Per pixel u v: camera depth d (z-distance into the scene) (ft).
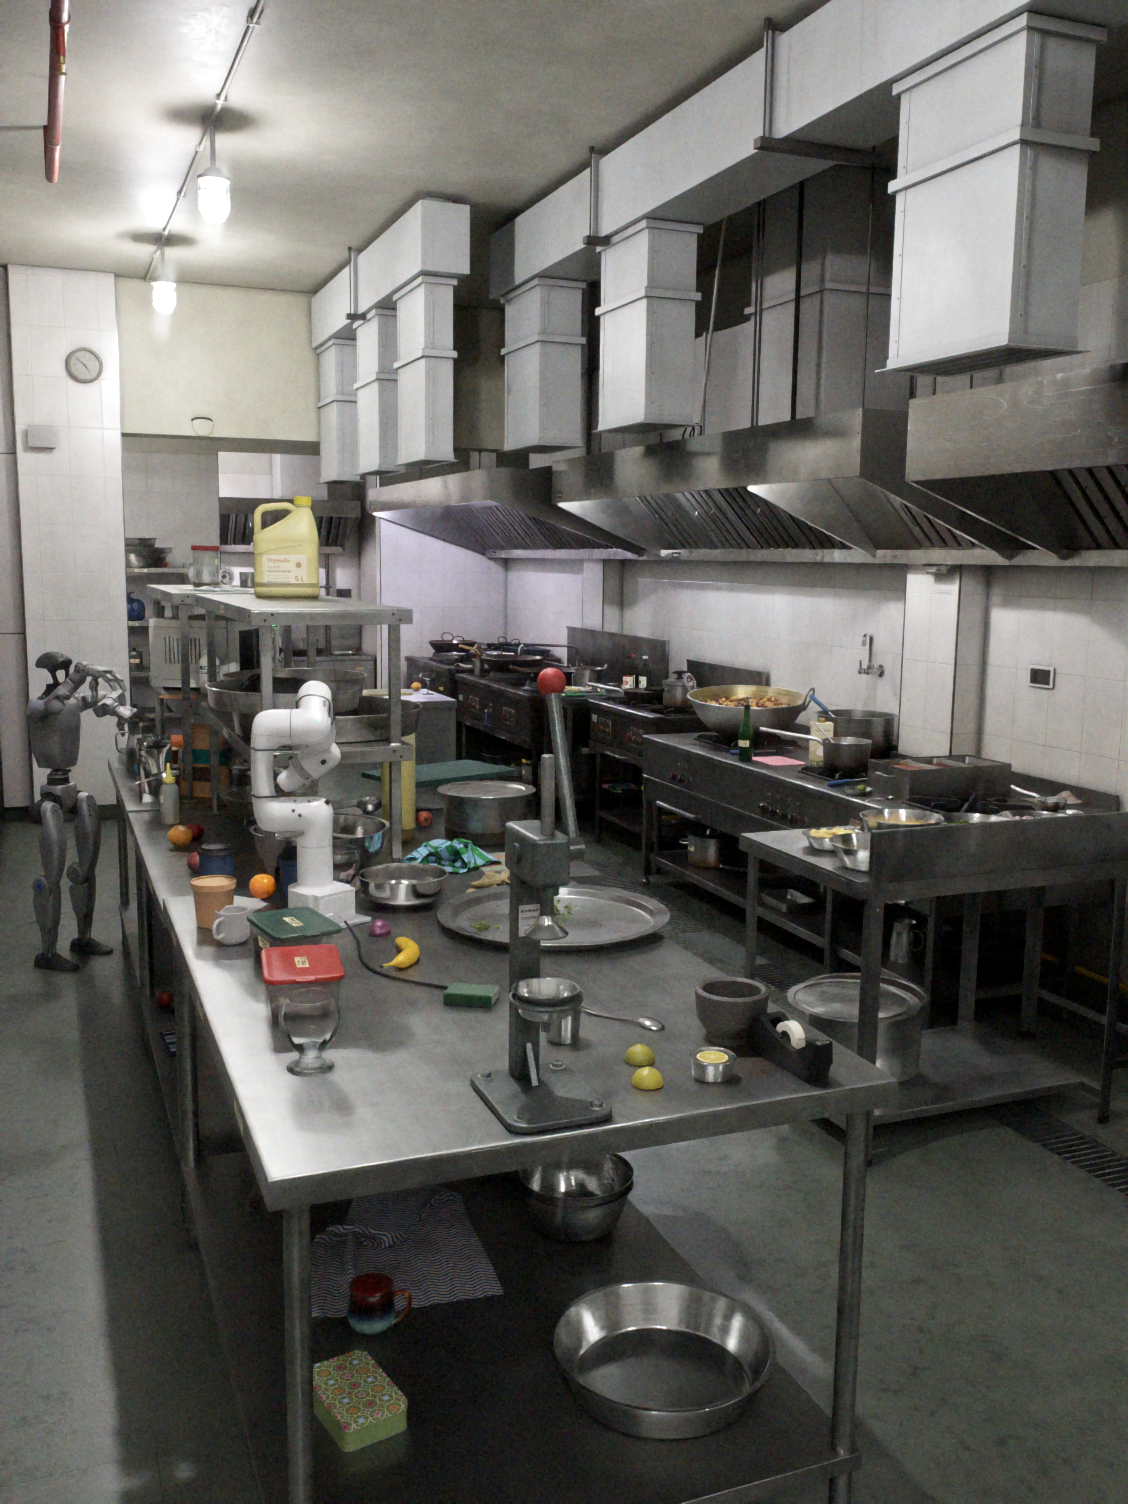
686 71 15.384
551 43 14.597
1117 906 13.272
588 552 30.295
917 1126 13.480
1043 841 12.776
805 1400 7.914
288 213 22.032
